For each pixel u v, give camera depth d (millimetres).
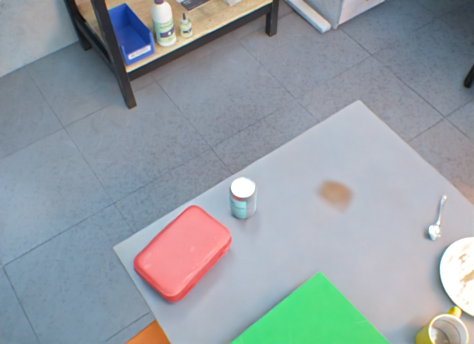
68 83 2396
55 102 2335
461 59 2451
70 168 2142
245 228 1175
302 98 2333
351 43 2515
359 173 1252
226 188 1233
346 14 2496
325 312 1004
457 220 1180
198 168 2135
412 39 2526
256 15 2366
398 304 1077
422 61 2446
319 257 1135
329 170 1257
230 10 2294
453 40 2520
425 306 1074
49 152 2187
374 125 1330
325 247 1148
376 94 2339
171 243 1077
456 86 2360
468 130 2224
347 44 2512
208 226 1097
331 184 1235
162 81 2397
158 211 2028
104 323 1794
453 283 1090
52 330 1782
